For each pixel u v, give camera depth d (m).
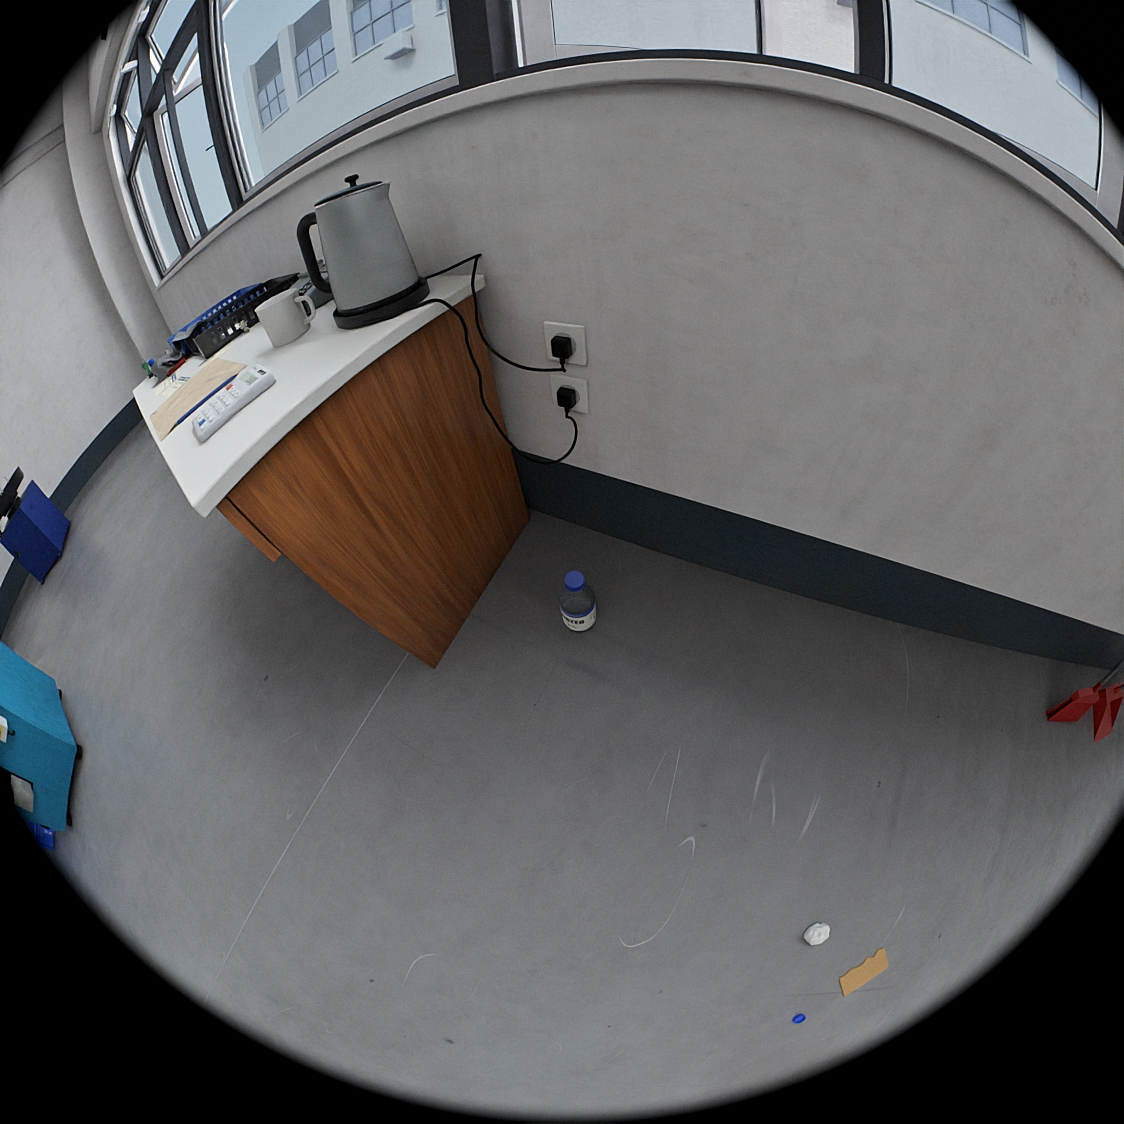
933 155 0.199
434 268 0.679
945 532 0.548
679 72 0.268
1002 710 0.492
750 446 0.671
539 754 0.715
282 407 0.378
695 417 0.685
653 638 0.894
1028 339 0.253
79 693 0.517
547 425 0.887
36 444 1.026
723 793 0.609
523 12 0.310
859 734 0.627
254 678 0.803
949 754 0.492
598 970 0.321
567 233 0.527
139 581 1.012
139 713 0.601
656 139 0.367
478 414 0.777
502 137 0.431
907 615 0.763
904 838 0.386
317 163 0.524
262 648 0.876
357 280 0.470
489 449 0.856
